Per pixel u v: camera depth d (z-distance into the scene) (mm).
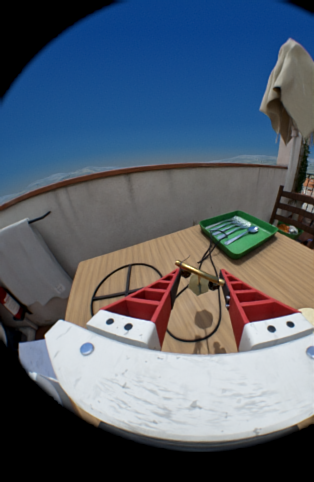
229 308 79
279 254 361
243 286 90
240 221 573
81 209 447
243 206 1134
